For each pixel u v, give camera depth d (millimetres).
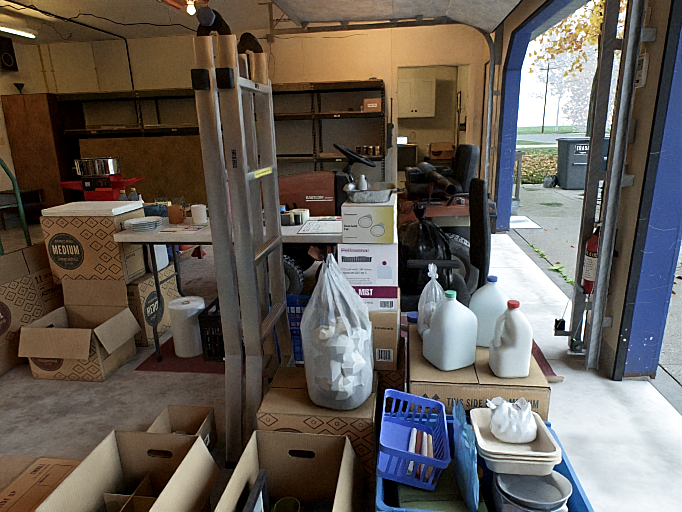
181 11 5049
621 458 1662
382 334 1703
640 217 1929
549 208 6621
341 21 4691
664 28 1755
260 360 1636
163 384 2245
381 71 5996
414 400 1426
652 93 1836
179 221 2470
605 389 2094
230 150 1433
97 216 2419
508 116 4771
